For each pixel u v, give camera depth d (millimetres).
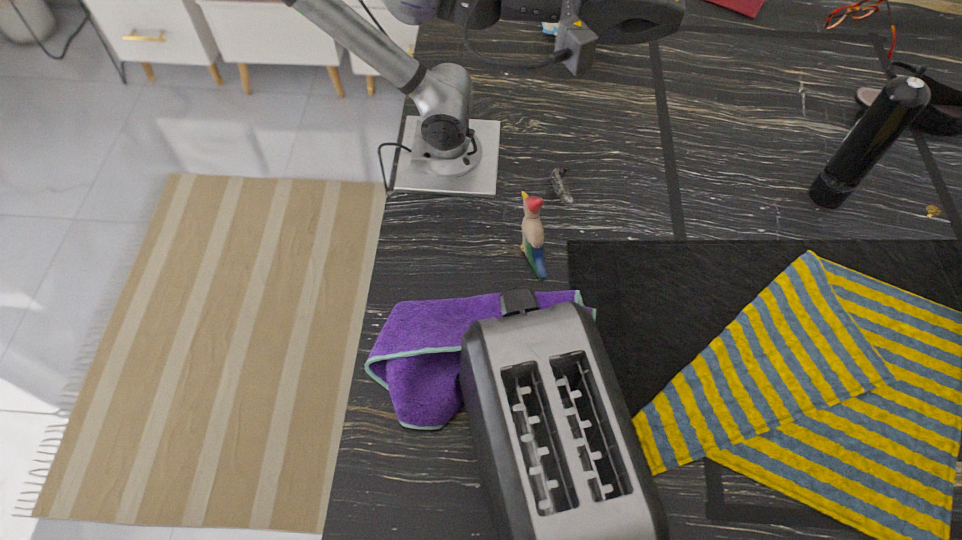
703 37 1150
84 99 2167
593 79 1085
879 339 815
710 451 733
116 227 1879
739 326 805
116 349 1660
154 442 1529
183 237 1856
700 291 854
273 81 2227
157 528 1430
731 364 784
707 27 1165
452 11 727
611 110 1045
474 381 619
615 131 1019
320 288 1768
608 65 1105
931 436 747
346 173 2003
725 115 1042
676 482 722
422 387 757
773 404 762
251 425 1556
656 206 937
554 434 601
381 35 792
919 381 784
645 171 974
